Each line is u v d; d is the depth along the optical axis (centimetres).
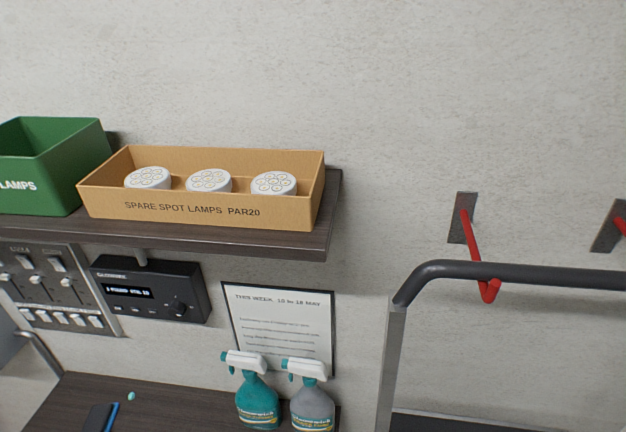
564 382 79.8
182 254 74.9
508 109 49.8
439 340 78.1
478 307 71.1
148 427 95.8
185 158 56.6
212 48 51.1
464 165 55.2
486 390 85.5
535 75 46.9
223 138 58.7
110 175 53.4
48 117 56.7
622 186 53.4
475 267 45.1
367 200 61.2
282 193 47.7
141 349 97.7
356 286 72.7
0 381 121.3
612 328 69.1
